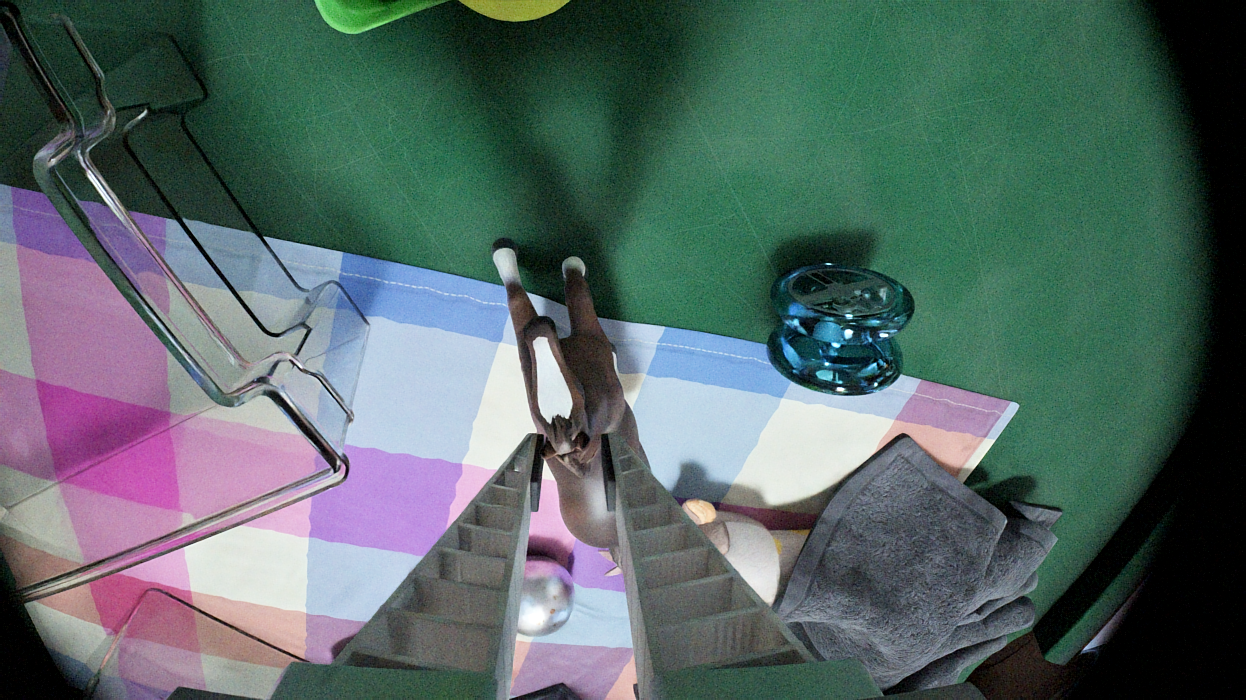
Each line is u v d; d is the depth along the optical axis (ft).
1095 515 1.214
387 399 0.866
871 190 0.788
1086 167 0.801
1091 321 0.937
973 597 0.916
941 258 0.847
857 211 0.801
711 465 0.984
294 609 1.069
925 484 1.024
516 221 0.764
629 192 0.760
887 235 0.822
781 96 0.721
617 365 0.875
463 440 0.913
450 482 0.949
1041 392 0.998
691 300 0.840
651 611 0.283
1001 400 0.990
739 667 0.243
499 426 0.903
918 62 0.714
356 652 0.249
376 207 0.739
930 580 0.938
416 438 0.903
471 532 0.374
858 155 0.764
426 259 0.776
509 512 0.399
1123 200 0.833
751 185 0.770
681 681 0.221
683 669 0.239
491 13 0.370
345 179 0.719
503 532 0.368
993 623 1.166
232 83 0.655
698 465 0.981
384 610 0.282
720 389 0.913
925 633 0.900
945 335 0.913
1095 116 0.765
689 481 0.996
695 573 0.345
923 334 0.907
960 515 0.993
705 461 0.978
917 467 1.019
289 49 0.646
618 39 0.676
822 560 0.946
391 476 0.933
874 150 0.763
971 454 1.045
